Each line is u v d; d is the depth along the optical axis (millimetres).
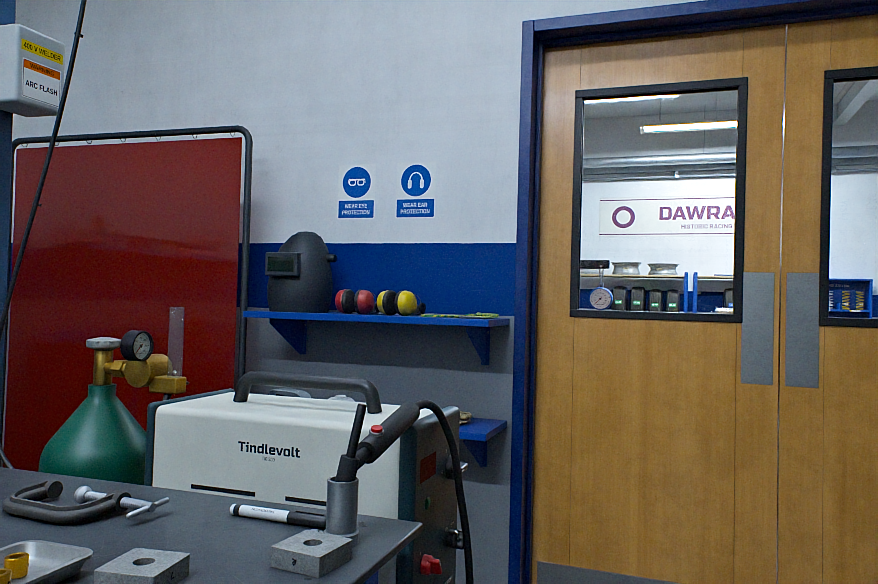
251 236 2715
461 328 2426
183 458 1060
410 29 2521
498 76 2409
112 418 1207
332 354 2586
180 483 1061
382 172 2541
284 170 2675
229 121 2763
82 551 697
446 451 1062
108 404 1218
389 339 2513
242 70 2750
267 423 1015
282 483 1004
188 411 1064
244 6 2754
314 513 839
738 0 2156
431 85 2488
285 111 2681
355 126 2582
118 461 1174
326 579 686
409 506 935
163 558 678
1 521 840
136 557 679
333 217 2601
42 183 1146
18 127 3120
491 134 2411
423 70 2500
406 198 2492
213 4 2802
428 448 985
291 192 2663
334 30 2622
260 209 2705
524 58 2368
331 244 2601
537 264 2433
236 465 1030
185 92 2835
